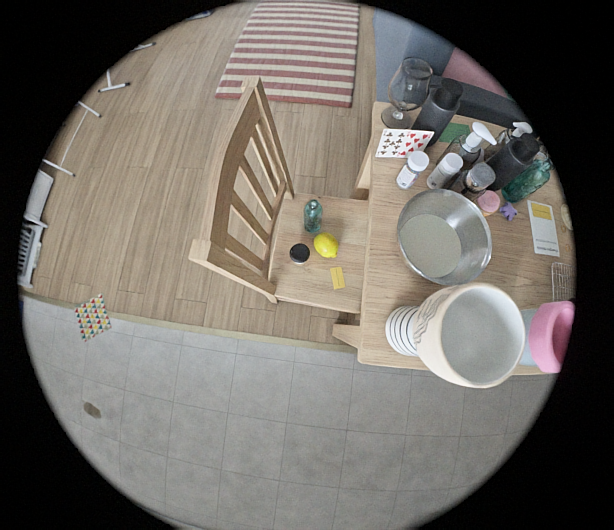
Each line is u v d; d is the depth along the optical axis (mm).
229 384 1220
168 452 1160
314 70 1583
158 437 1176
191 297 1313
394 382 1193
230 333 1266
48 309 1331
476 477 1067
